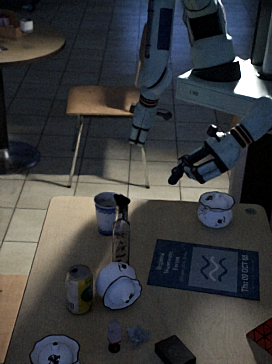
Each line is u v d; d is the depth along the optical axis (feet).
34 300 5.097
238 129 5.061
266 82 6.970
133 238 5.901
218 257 5.674
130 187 11.465
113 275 4.903
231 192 8.456
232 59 6.979
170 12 5.722
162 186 11.539
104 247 5.760
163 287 5.292
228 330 4.876
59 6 22.280
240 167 8.202
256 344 4.761
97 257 5.623
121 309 5.036
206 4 6.537
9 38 11.040
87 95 11.447
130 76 16.517
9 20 11.067
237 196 8.424
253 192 8.241
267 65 7.008
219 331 4.862
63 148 12.742
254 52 7.442
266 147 7.845
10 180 11.533
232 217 6.073
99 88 11.760
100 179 11.685
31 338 4.729
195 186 11.582
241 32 20.305
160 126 13.847
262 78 7.039
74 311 4.931
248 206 6.478
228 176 11.959
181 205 6.448
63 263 5.531
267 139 7.790
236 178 8.312
